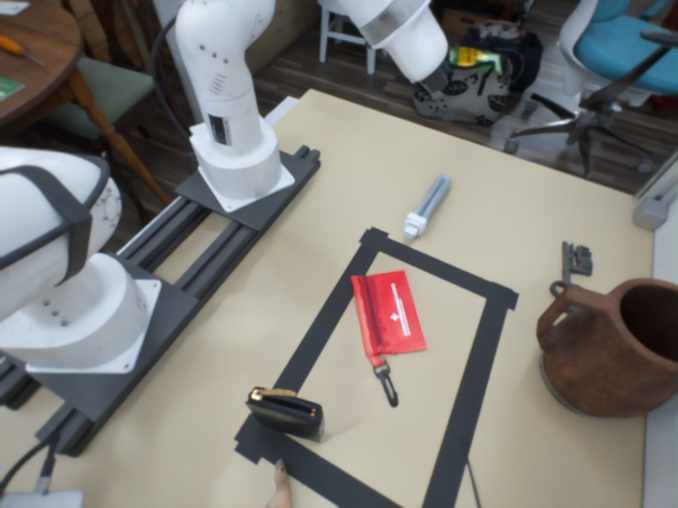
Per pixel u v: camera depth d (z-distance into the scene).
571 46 1.579
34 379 0.485
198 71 0.474
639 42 1.617
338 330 0.552
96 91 1.388
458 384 0.511
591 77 1.694
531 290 0.600
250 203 0.632
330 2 2.162
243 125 0.547
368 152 0.786
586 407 0.449
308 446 0.462
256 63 2.344
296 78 2.364
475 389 0.507
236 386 0.502
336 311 0.570
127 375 0.462
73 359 0.435
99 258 0.472
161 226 0.611
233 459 0.452
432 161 0.775
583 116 1.867
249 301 0.577
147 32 1.369
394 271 0.606
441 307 0.579
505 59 2.036
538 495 0.438
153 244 0.586
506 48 2.118
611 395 0.415
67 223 0.241
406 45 0.371
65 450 0.426
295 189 0.661
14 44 1.033
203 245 0.636
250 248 0.627
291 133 0.817
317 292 0.589
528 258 0.637
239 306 0.571
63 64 1.028
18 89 0.953
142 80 1.457
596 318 0.412
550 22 2.912
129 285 0.460
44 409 0.480
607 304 0.395
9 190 0.221
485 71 1.917
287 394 0.346
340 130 0.827
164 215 0.620
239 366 0.518
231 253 0.581
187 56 0.462
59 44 1.091
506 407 0.495
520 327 0.562
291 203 0.697
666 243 0.623
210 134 0.566
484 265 0.626
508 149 1.978
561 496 0.438
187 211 0.627
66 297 0.391
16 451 0.452
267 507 0.407
